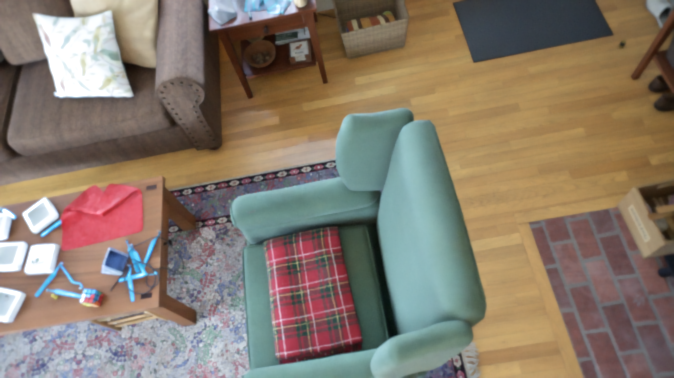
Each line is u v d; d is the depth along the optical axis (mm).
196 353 2294
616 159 2424
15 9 2411
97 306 1981
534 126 2574
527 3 2952
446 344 1161
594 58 2710
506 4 2972
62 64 2365
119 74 2383
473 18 2961
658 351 2017
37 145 2505
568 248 2264
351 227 1981
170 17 2384
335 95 2861
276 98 2916
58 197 2264
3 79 2674
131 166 2848
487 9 2977
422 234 1309
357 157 1611
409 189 1384
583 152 2467
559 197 2379
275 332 1805
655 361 2005
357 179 1745
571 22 2839
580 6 2882
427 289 1308
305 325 1793
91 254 2101
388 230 1693
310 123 2797
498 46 2839
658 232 2040
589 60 2709
